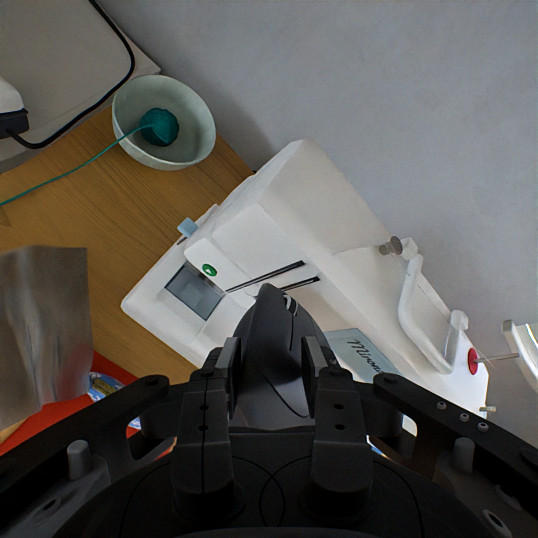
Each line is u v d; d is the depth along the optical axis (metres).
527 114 0.348
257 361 0.138
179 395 0.106
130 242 0.398
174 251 0.351
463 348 0.304
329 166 0.236
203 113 0.459
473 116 0.377
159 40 0.487
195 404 0.083
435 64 0.353
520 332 0.623
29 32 0.399
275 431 0.083
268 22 0.402
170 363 0.391
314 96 0.465
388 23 0.342
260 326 0.152
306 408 0.156
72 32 0.432
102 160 0.400
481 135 0.390
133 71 0.481
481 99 0.356
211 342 0.351
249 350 0.139
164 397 0.103
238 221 0.206
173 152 0.460
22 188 0.326
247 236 0.208
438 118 0.406
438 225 0.531
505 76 0.333
